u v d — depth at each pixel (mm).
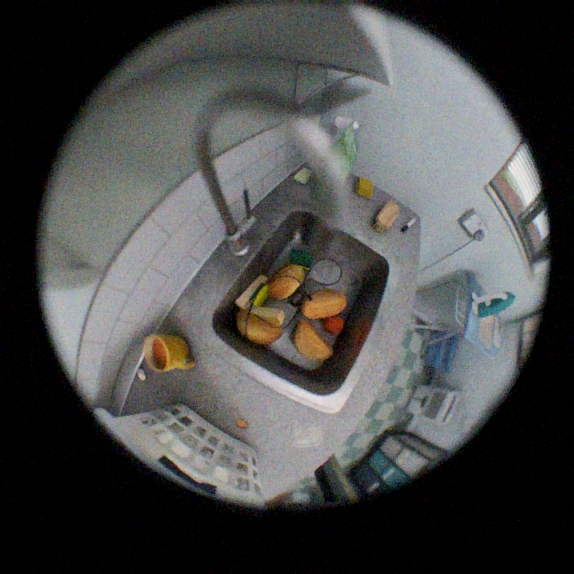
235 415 208
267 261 508
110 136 52
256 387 253
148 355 181
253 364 278
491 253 323
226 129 218
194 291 336
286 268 490
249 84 171
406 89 203
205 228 324
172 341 225
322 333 474
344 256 544
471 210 327
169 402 182
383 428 638
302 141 78
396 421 658
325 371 373
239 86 160
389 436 516
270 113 69
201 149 135
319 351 372
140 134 91
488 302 288
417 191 479
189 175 210
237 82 150
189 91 104
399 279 400
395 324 338
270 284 479
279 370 312
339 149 317
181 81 80
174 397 195
